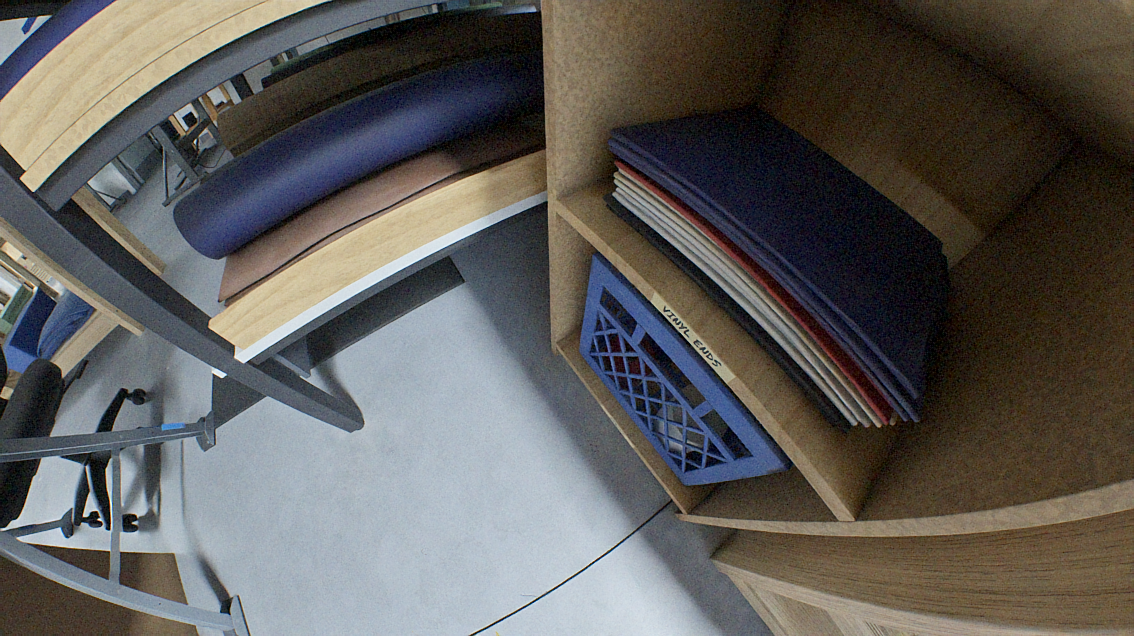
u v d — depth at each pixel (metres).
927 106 0.185
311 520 0.479
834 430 0.179
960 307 0.176
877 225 0.195
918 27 0.128
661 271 0.271
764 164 0.244
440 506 0.515
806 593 0.211
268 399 0.629
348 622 0.373
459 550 0.469
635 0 0.190
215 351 0.266
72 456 0.295
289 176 0.332
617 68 0.240
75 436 0.206
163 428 0.416
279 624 0.345
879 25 0.181
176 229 1.206
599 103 0.263
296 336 0.346
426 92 0.382
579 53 0.211
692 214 0.229
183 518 0.428
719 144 0.256
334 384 0.656
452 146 0.490
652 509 0.500
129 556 0.258
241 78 0.554
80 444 0.210
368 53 0.552
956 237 0.216
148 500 0.429
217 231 0.304
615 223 0.308
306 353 0.469
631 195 0.284
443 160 0.461
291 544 0.445
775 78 0.349
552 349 0.677
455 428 0.602
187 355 0.702
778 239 0.179
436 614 0.400
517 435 0.593
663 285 0.262
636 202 0.283
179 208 0.265
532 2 2.240
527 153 0.476
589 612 0.403
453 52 0.637
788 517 0.216
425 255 0.386
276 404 0.622
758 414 0.205
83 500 0.304
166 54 0.090
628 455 0.561
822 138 0.339
